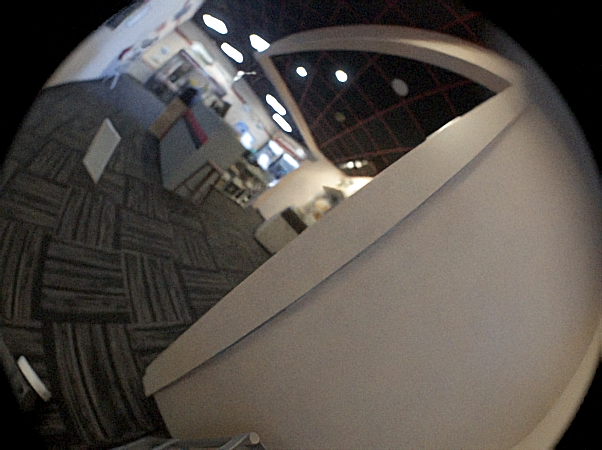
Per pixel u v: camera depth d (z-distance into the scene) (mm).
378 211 395
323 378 364
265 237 4019
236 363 462
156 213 1667
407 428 255
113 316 744
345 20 1003
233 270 2429
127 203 1305
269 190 6143
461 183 326
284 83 2993
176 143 2270
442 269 318
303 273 434
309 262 436
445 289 307
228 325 490
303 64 1927
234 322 483
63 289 479
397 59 866
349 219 424
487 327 244
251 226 4467
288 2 898
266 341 442
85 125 837
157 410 584
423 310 318
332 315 394
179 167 2005
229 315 500
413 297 333
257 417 395
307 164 5788
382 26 792
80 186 777
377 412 295
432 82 834
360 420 303
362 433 290
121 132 1582
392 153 2418
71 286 541
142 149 1980
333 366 363
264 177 4879
